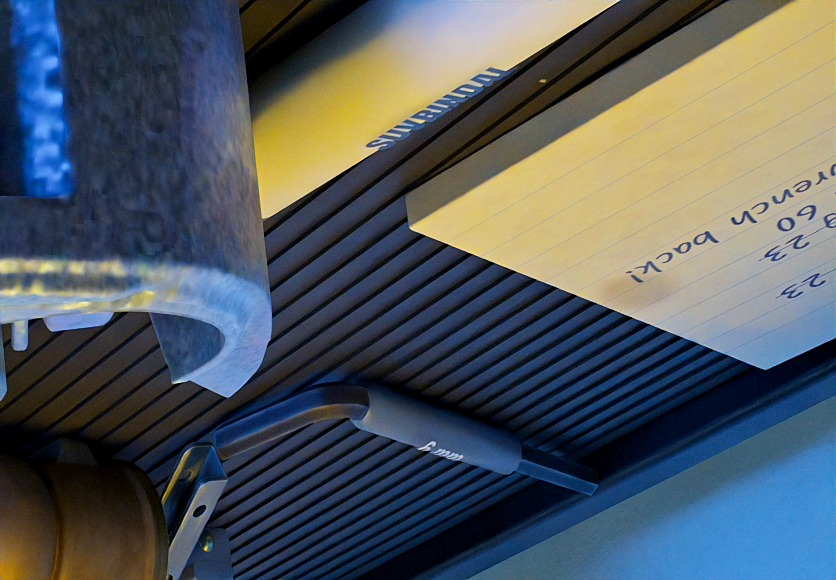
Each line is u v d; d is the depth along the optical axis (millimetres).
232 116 223
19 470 384
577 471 488
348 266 353
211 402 406
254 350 253
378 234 345
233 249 217
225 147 220
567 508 508
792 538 528
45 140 201
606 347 425
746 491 542
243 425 409
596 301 377
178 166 211
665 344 432
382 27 258
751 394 462
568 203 331
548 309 397
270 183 275
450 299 378
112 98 205
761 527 537
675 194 337
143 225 205
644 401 466
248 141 229
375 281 362
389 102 260
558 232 342
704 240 359
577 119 306
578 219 338
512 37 249
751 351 426
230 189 219
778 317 408
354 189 326
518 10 246
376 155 314
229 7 229
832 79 308
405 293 373
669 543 562
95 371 374
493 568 618
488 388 432
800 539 526
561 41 293
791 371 454
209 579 462
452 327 395
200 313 215
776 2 284
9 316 200
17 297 194
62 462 399
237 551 511
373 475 474
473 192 319
